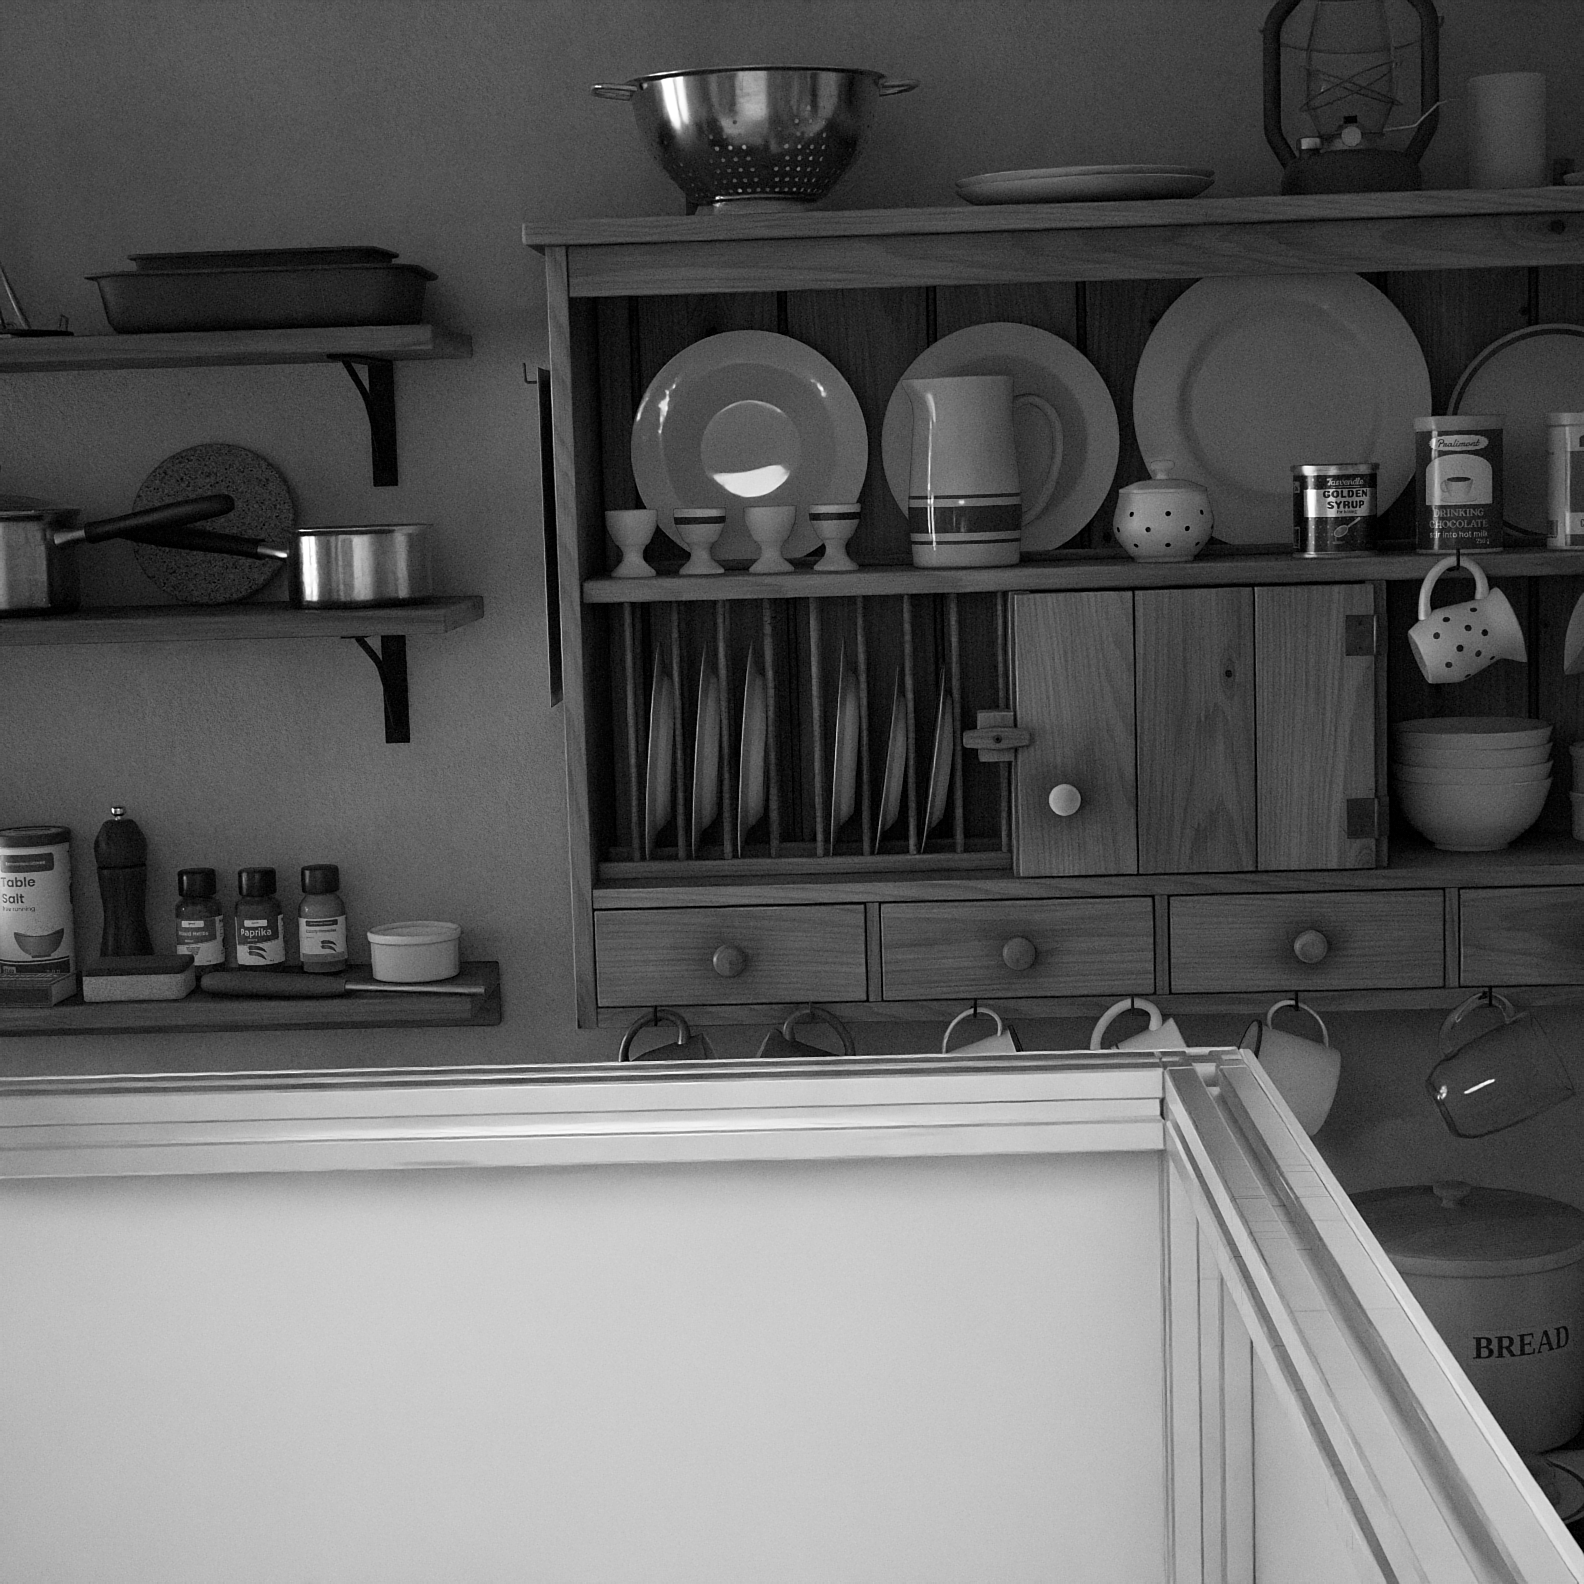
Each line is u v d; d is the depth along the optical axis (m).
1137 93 2.705
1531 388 2.704
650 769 2.577
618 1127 1.371
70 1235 1.416
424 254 2.744
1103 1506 1.420
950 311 2.721
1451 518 2.558
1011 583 2.544
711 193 2.547
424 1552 1.431
